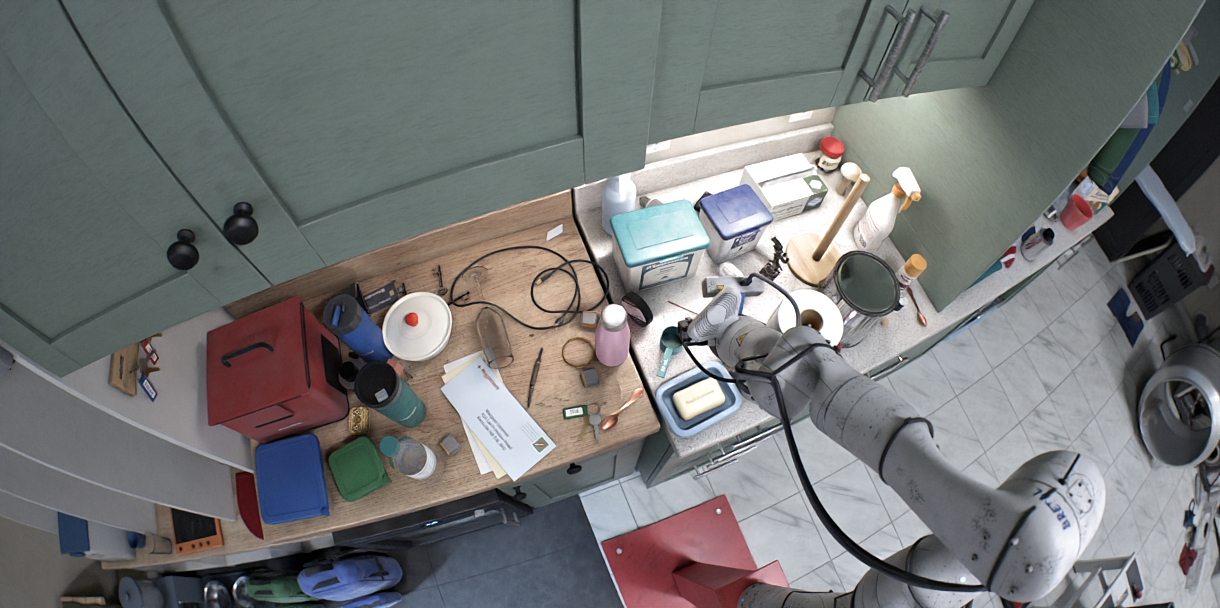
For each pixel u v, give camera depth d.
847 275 0.935
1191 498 1.488
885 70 0.553
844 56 0.578
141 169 0.263
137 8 0.174
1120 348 2.041
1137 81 0.437
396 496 0.827
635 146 0.505
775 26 0.499
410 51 0.325
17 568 0.563
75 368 0.361
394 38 0.310
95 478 0.597
